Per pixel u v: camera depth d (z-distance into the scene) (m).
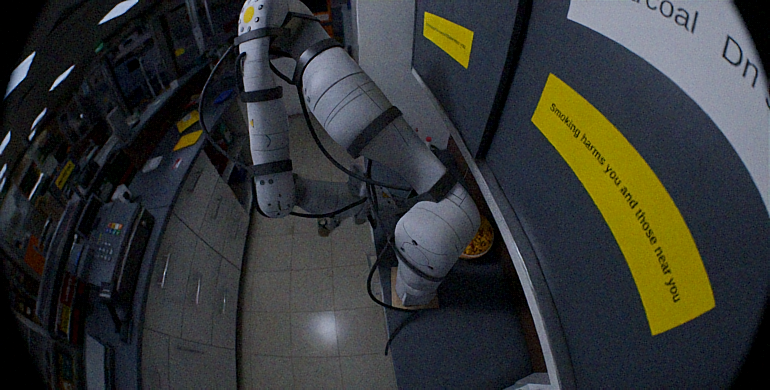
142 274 0.501
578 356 0.135
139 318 0.394
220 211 1.179
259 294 1.307
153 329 0.453
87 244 0.353
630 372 0.068
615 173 0.116
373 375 1.033
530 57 0.184
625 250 0.106
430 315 0.488
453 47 0.319
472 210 0.278
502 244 0.556
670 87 0.052
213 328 0.847
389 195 0.552
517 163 0.250
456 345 0.439
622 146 0.105
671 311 0.052
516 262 0.237
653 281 0.075
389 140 0.268
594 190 0.139
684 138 0.051
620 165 0.110
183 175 0.834
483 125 0.285
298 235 1.615
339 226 1.674
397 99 0.695
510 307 0.488
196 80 1.423
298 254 1.518
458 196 0.281
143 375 0.288
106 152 1.189
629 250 0.102
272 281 1.376
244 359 1.006
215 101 1.298
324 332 1.189
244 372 0.949
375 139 0.266
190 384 0.501
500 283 0.532
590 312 0.135
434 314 0.490
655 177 0.079
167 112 1.110
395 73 0.622
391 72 0.618
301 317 1.238
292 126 2.514
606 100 0.111
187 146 0.983
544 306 0.189
